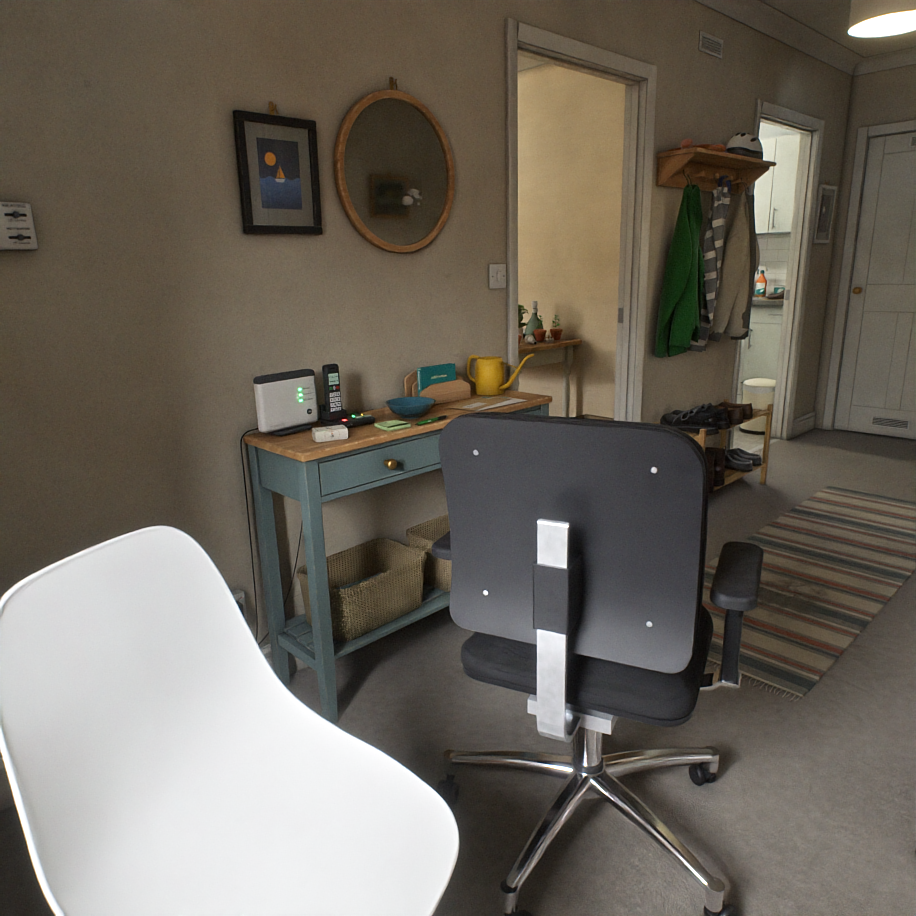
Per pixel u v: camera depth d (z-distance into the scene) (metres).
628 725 1.912
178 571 1.095
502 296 2.596
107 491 1.729
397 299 2.254
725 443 4.030
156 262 1.713
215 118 1.751
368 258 2.148
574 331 4.615
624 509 1.115
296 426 1.970
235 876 0.950
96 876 0.885
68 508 1.673
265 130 1.830
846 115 4.574
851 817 1.577
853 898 1.378
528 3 2.424
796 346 4.663
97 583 0.979
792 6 3.468
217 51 1.725
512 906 1.294
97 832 0.920
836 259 4.824
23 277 1.525
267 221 1.886
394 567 2.289
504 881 1.310
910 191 4.440
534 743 1.851
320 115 1.950
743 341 5.762
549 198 4.539
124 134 1.613
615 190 4.183
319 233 1.991
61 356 1.604
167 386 1.786
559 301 4.652
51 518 1.650
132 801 0.979
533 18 2.454
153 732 1.029
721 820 1.579
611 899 1.392
